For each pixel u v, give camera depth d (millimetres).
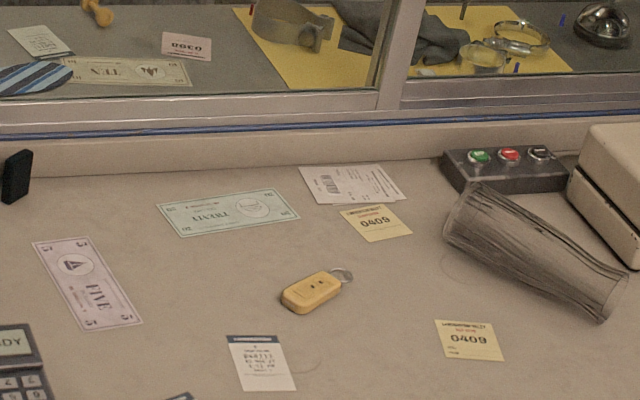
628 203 1798
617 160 1818
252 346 1564
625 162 1807
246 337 1576
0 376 1405
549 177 1921
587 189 1875
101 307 1579
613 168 1825
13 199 1716
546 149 1973
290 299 1626
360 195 1853
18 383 1401
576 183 1896
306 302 1624
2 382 1395
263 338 1579
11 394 1383
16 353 1425
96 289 1605
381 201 1849
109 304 1586
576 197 1896
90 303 1582
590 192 1869
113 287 1613
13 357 1421
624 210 1805
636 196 1783
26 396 1387
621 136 1856
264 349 1563
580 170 1892
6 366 1410
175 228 1729
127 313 1578
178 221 1742
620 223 1813
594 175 1861
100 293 1600
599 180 1851
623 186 1807
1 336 1443
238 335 1577
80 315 1562
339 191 1854
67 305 1573
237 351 1553
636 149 1833
